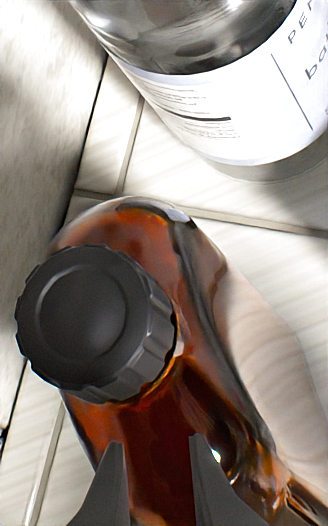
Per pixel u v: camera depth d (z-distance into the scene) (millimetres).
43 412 525
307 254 518
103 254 310
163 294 317
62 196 551
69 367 303
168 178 544
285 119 474
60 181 547
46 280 311
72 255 312
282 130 480
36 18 508
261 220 530
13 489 518
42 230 538
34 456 521
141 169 548
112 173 551
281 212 527
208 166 541
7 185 504
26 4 499
